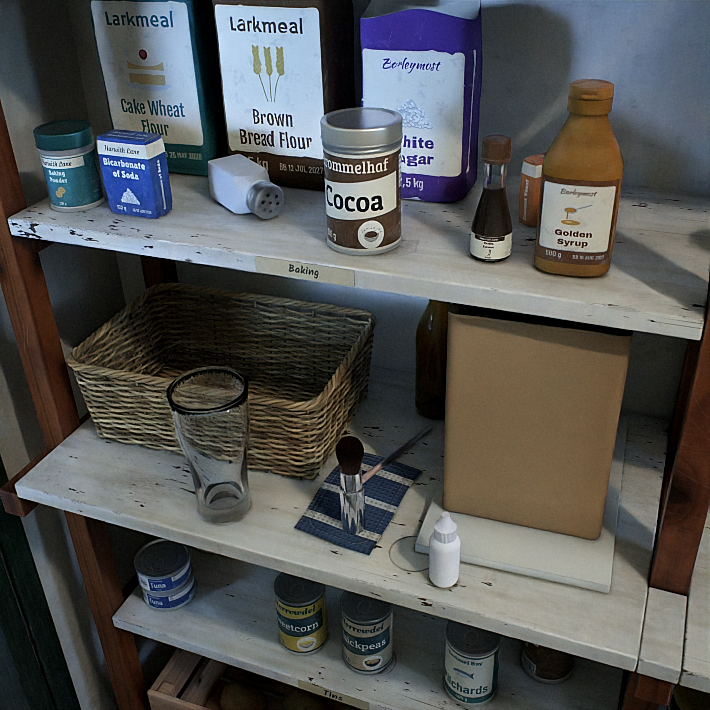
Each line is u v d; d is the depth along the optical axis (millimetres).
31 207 997
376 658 1200
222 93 999
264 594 1350
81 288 1308
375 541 949
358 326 1167
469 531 942
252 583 1371
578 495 899
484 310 990
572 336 806
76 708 1463
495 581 896
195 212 968
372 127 789
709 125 942
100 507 1017
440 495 996
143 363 1344
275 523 983
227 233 912
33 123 1154
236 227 926
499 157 777
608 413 835
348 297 1242
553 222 774
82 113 1242
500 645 1138
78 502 1027
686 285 775
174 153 1066
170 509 1010
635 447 1085
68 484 1055
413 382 1231
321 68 933
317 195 1003
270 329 1220
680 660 804
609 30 931
